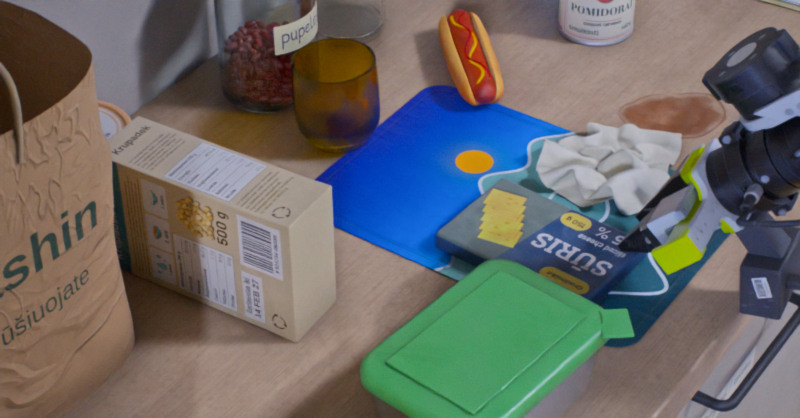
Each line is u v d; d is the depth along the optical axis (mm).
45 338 1222
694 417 1436
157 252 1366
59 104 1139
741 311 1313
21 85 1271
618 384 1295
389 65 1646
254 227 1283
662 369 1307
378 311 1364
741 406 1557
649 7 1723
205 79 1630
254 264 1308
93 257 1238
